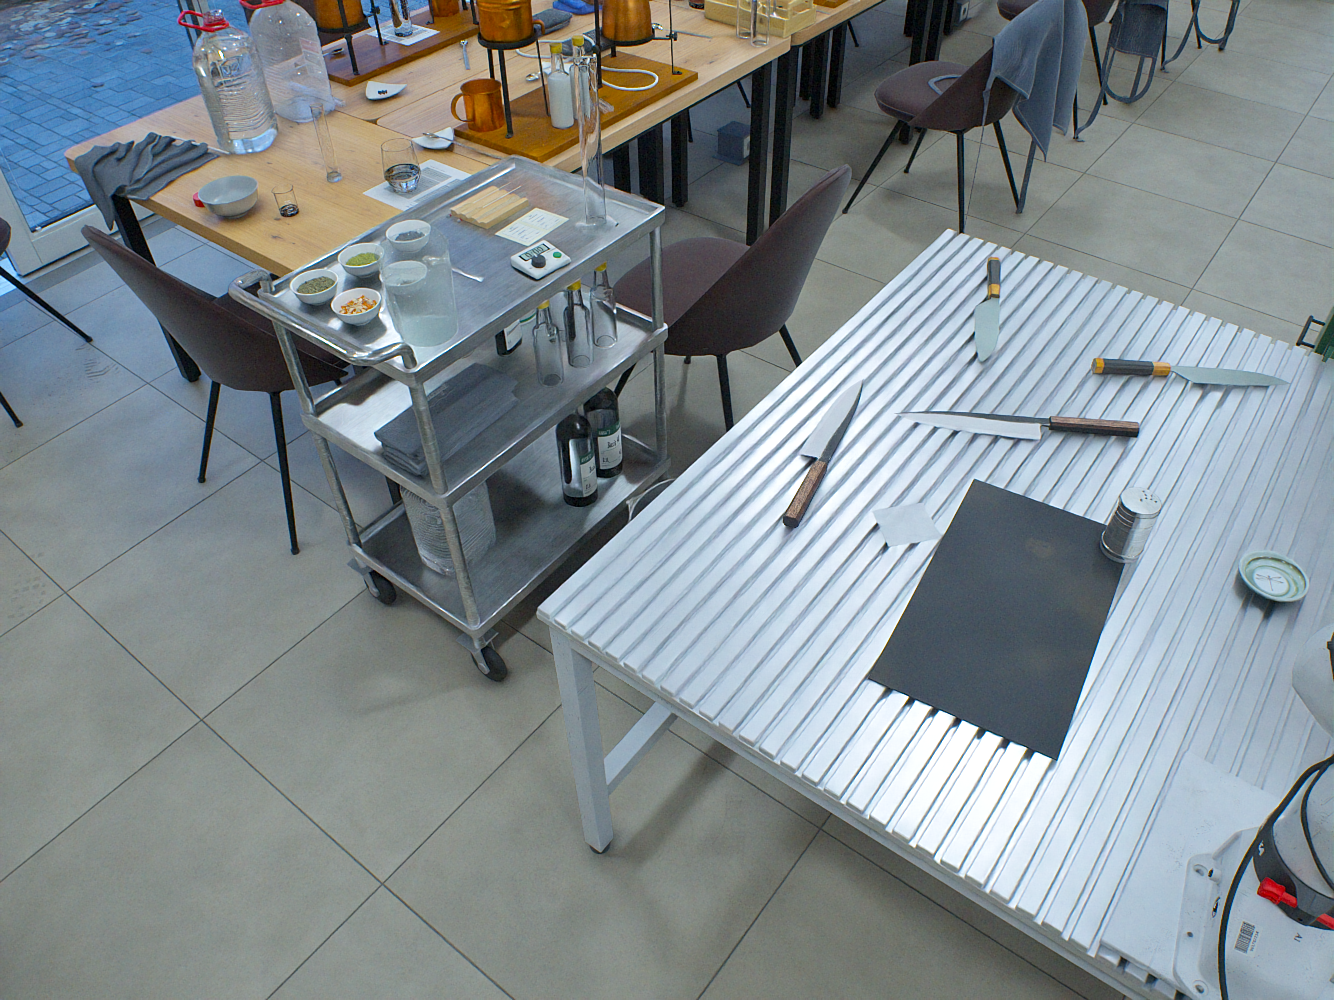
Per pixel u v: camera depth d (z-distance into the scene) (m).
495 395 1.922
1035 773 1.184
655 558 1.447
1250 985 0.942
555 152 2.353
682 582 1.413
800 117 4.253
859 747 1.216
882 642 1.330
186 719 2.122
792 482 1.573
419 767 2.032
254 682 2.191
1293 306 3.174
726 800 1.967
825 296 3.247
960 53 4.773
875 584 1.403
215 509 2.588
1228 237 3.492
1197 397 1.689
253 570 2.431
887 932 1.771
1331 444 1.614
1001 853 1.114
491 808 1.964
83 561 2.463
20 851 1.902
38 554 2.483
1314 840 0.893
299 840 1.919
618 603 1.394
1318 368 1.745
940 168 3.892
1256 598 1.368
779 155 3.270
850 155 3.983
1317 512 1.485
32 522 2.567
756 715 1.252
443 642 2.263
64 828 1.938
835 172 2.041
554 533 2.254
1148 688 1.267
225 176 2.331
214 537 2.515
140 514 2.581
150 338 3.163
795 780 1.212
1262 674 1.276
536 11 3.110
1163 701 1.251
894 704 1.259
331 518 2.556
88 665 2.229
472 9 2.957
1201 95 4.402
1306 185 3.777
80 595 2.382
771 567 1.430
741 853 1.887
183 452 2.755
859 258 3.413
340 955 1.757
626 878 1.855
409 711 2.131
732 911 1.806
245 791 1.997
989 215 3.618
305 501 2.603
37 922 1.799
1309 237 3.491
